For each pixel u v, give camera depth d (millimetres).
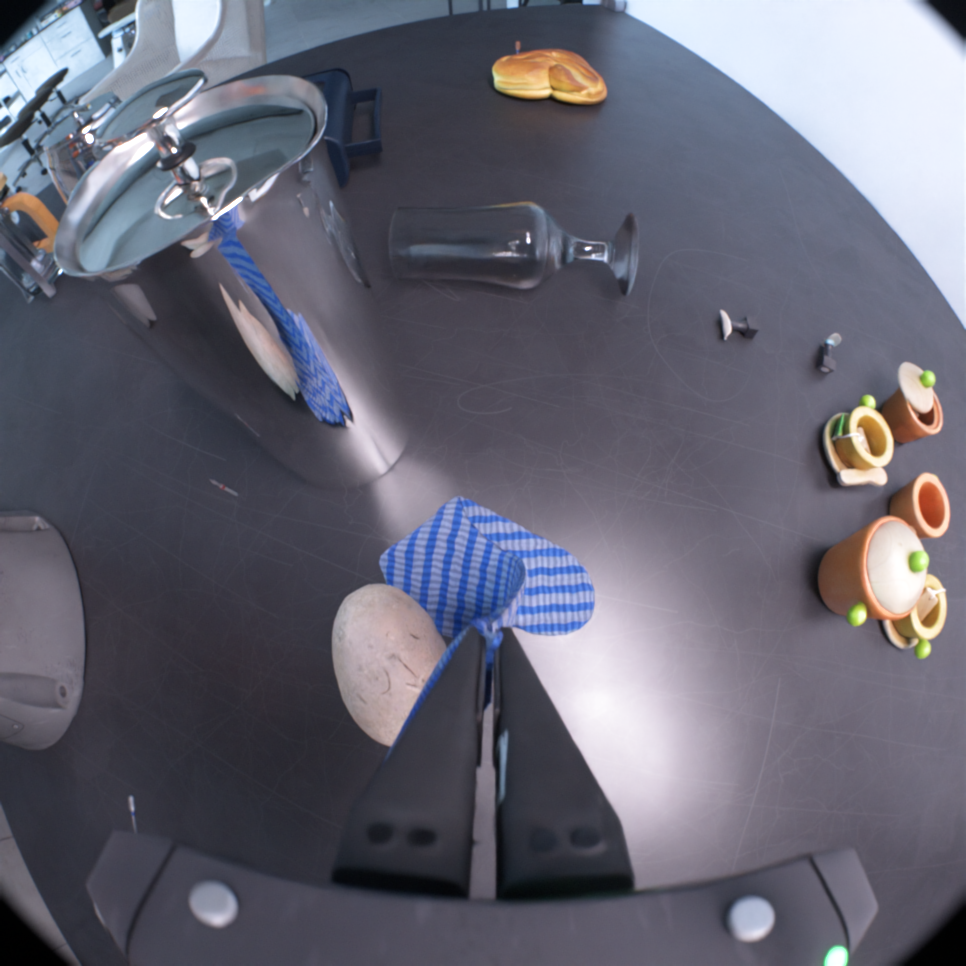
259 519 336
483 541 314
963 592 300
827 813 251
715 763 275
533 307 391
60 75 1752
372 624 256
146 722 284
